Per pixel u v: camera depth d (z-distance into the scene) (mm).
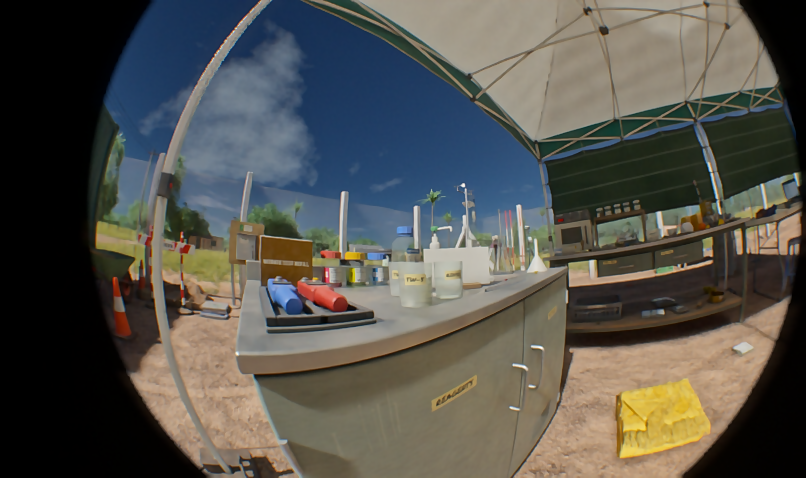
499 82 1777
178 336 595
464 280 508
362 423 133
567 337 1608
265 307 162
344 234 4159
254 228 2423
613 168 1942
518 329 390
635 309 1297
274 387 94
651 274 3113
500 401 307
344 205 4272
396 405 167
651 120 1648
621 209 1846
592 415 538
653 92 1461
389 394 167
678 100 1332
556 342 604
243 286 2427
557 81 1911
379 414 150
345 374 143
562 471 277
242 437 241
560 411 660
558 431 518
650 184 1630
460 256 520
